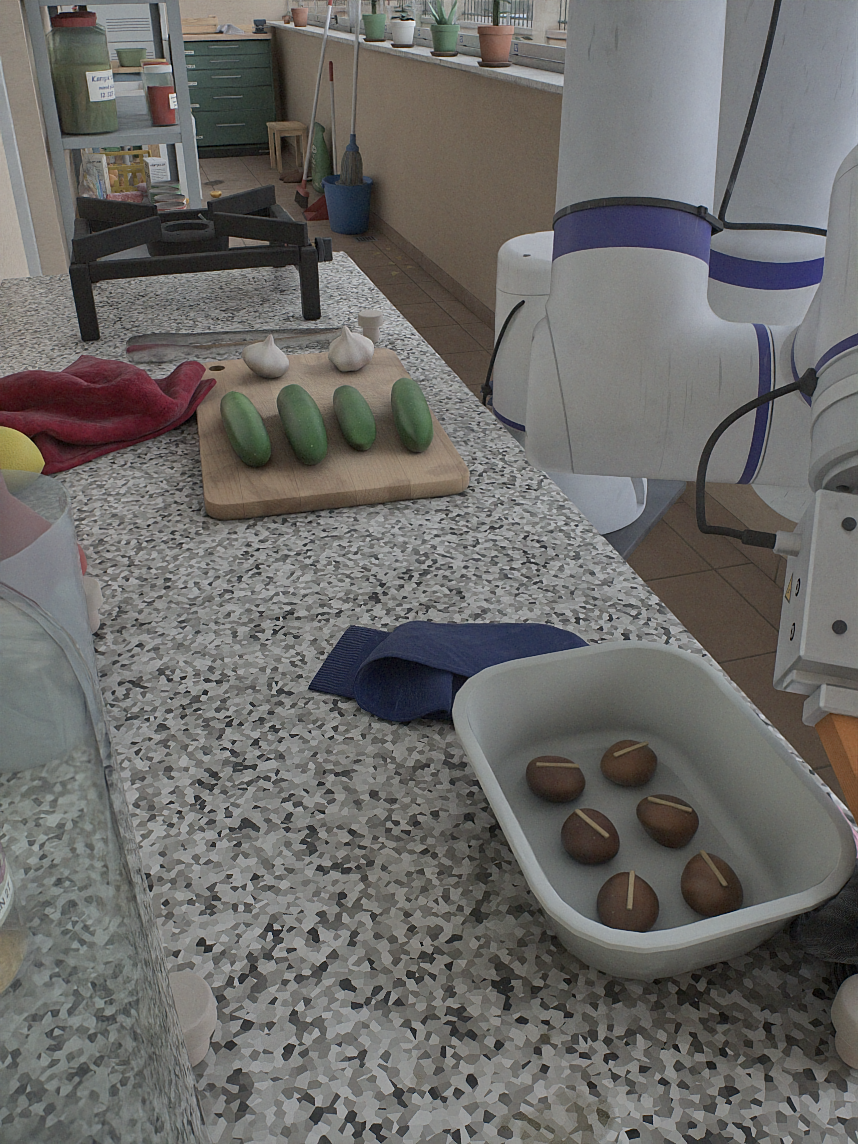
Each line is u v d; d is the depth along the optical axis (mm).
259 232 1191
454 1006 404
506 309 964
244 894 454
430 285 4480
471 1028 396
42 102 2593
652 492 1123
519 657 607
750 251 846
